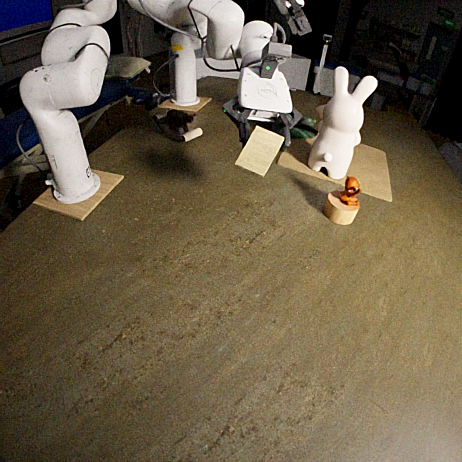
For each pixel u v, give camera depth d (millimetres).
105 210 589
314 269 506
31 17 2427
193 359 374
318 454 279
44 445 254
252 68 464
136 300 437
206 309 435
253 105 449
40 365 335
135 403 319
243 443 292
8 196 1576
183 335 400
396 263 526
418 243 574
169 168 721
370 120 1155
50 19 2779
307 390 346
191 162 748
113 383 335
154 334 397
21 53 2708
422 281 492
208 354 381
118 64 1897
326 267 511
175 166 730
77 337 378
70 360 349
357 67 5654
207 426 306
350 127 616
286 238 560
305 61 1812
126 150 786
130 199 621
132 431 291
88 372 341
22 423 267
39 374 325
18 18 2228
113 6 501
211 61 1530
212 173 713
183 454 277
